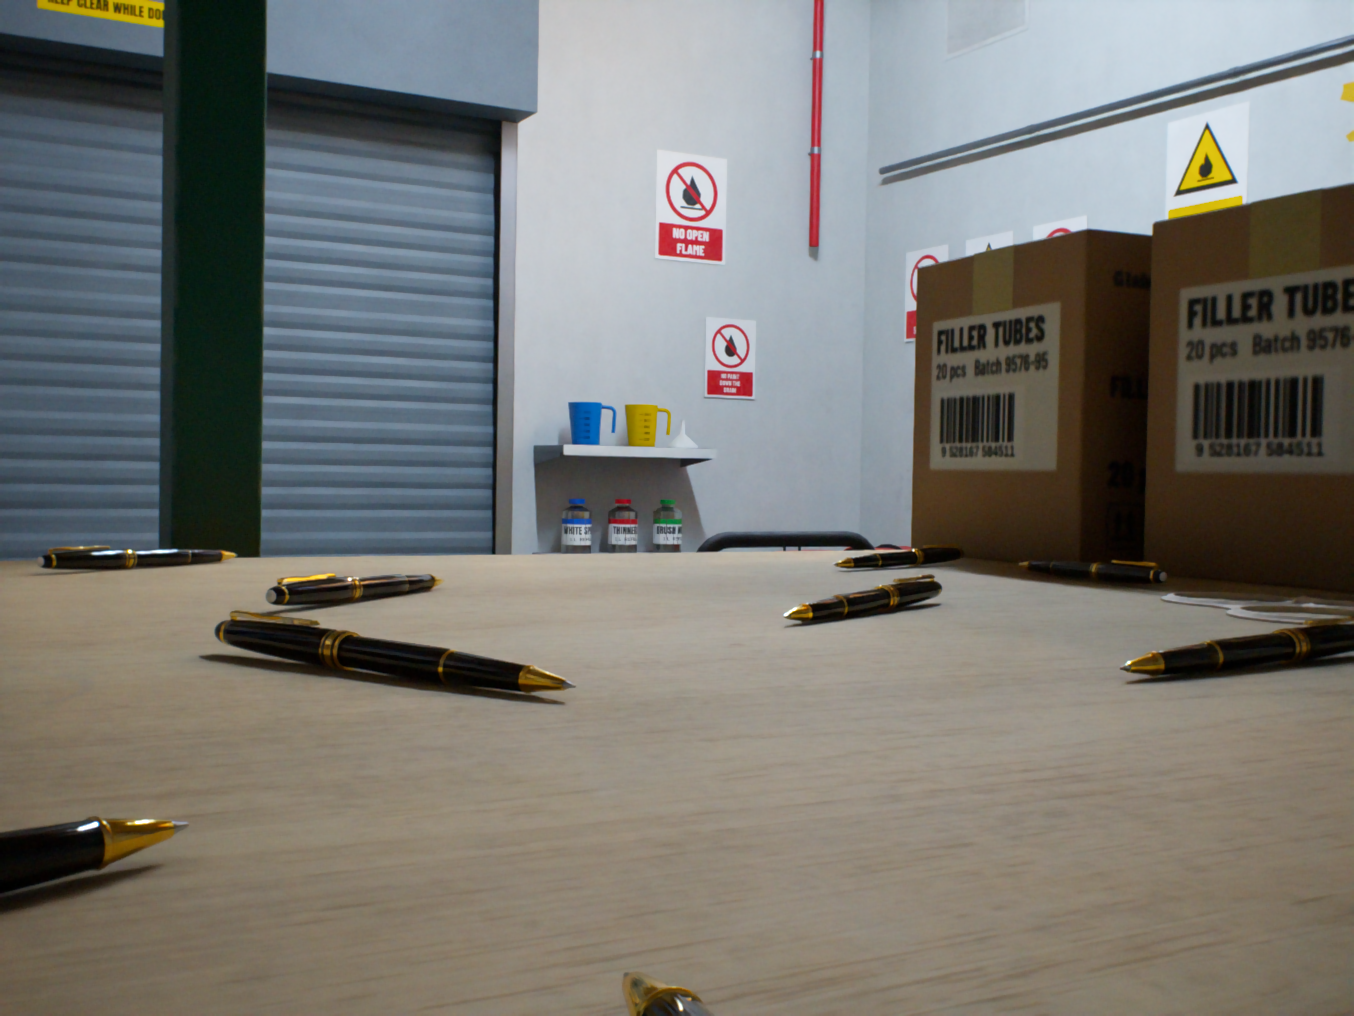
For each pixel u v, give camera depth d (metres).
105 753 0.278
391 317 4.713
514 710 0.337
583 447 4.813
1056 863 0.211
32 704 0.333
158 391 4.375
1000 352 0.994
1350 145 3.753
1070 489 0.923
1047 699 0.368
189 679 0.376
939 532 1.062
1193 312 0.855
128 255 4.324
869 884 0.198
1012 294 0.981
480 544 4.864
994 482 0.999
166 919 0.177
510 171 4.843
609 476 5.156
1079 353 0.916
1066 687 0.390
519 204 4.958
